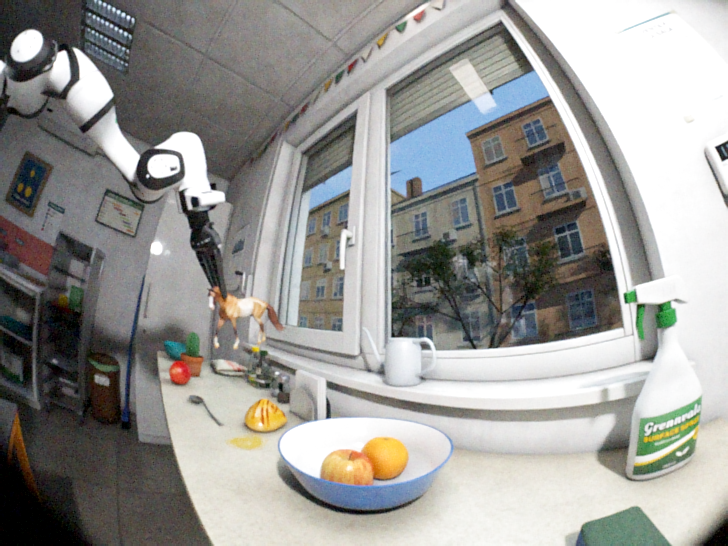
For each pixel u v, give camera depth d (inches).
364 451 10.59
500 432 12.43
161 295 51.09
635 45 13.74
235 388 24.27
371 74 46.51
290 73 57.26
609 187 16.78
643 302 7.82
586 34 17.74
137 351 39.35
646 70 12.92
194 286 60.02
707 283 6.98
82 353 27.99
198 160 18.56
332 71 57.68
